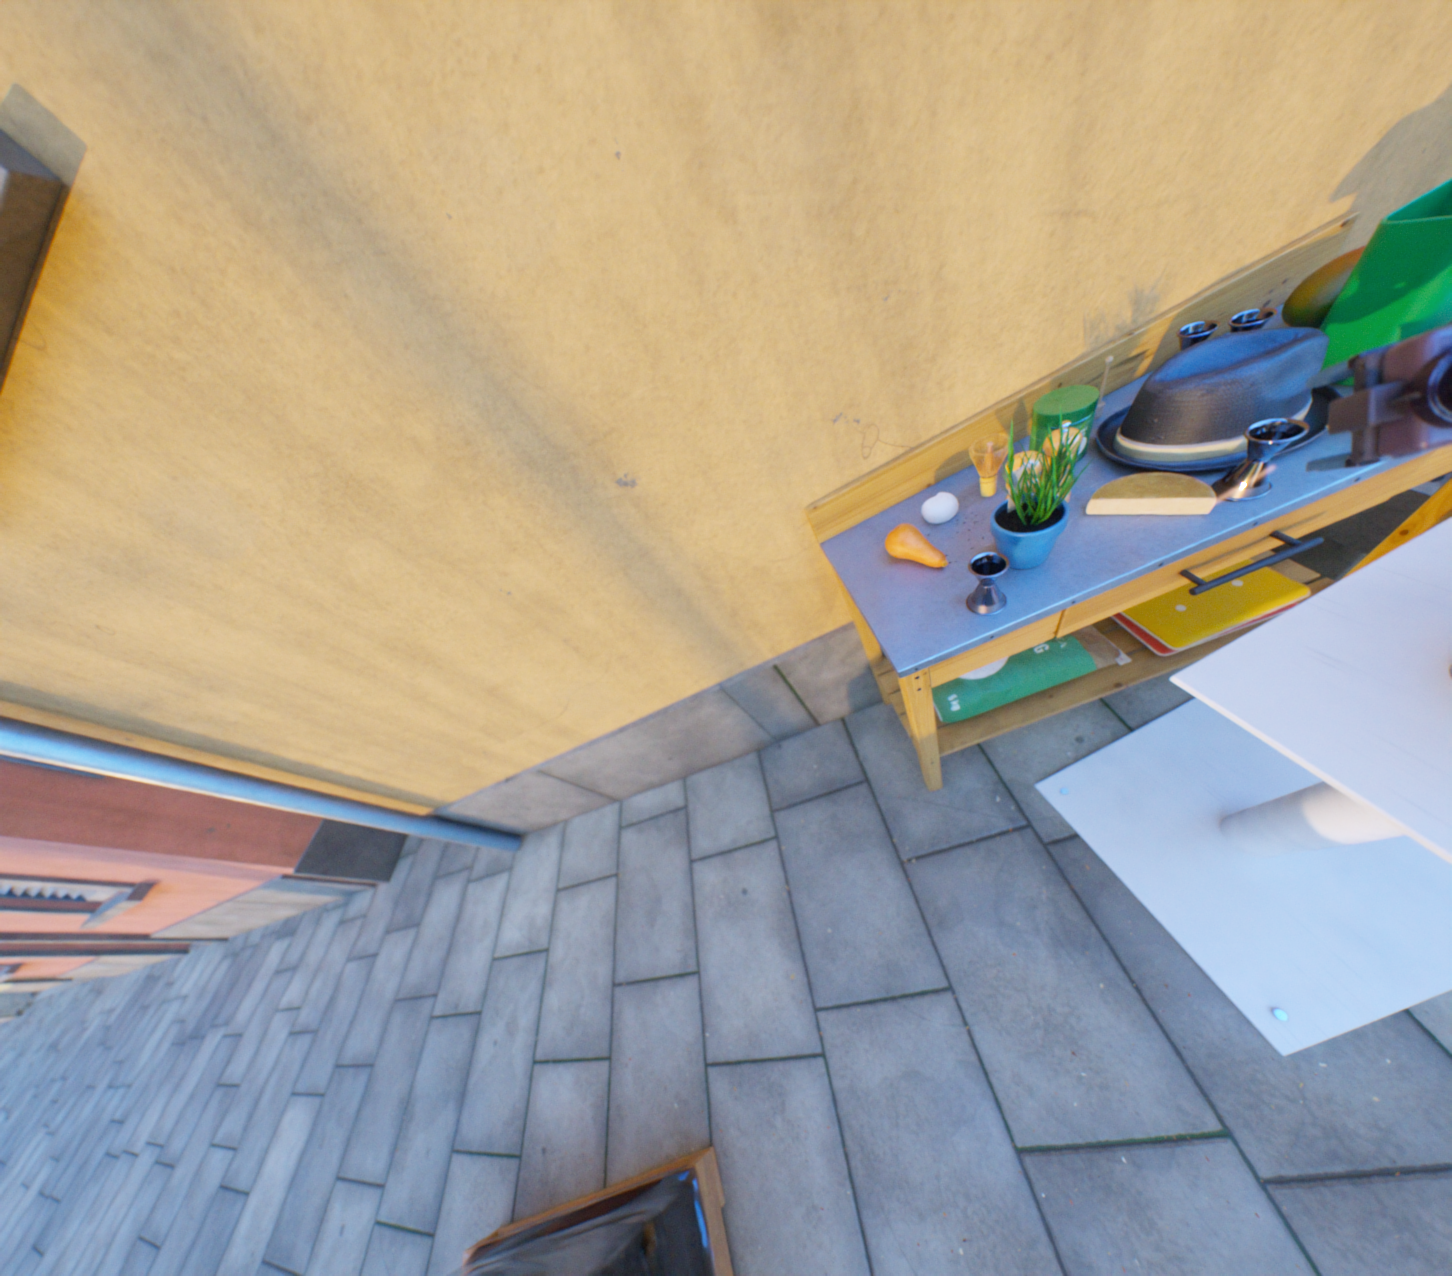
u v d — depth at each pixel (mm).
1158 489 485
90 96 306
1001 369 627
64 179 336
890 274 512
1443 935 566
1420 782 324
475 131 367
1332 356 449
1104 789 933
